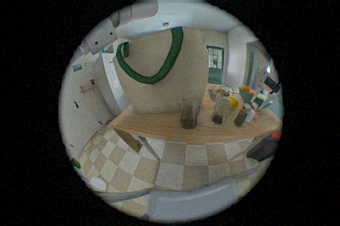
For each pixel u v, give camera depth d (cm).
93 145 74.6
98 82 102.9
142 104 27.9
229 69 182.0
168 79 21.6
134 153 77.0
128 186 37.6
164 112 28.3
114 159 63.9
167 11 56.4
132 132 21.7
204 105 30.1
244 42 59.2
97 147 73.6
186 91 22.4
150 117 26.3
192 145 83.6
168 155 75.3
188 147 82.0
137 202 23.4
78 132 56.9
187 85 20.8
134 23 78.4
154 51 16.3
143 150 81.9
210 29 117.7
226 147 68.3
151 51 16.2
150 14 6.0
